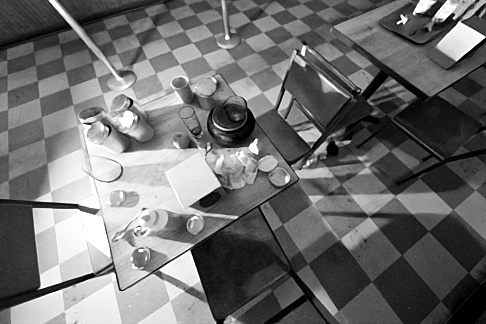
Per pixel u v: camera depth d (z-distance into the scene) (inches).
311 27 90.69
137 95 71.74
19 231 25.07
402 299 42.71
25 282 22.62
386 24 41.32
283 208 52.12
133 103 26.75
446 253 46.79
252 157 26.59
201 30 90.42
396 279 44.44
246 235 32.43
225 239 32.17
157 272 45.53
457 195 53.31
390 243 47.92
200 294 43.48
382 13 43.50
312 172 56.87
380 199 53.00
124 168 26.40
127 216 23.45
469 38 30.44
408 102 68.93
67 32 90.70
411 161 58.21
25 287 22.36
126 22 94.09
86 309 42.43
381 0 101.32
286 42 85.61
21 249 24.14
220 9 98.74
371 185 54.86
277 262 30.55
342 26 41.32
